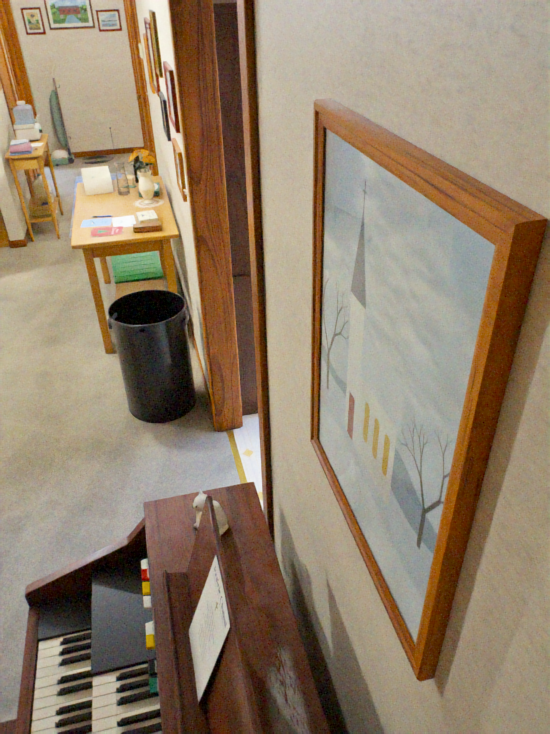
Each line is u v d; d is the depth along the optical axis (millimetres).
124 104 7533
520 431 397
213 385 2928
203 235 2485
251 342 2959
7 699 1986
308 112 740
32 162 4988
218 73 2247
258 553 1292
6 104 5432
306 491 1118
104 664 1269
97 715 1188
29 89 6926
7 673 2060
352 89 589
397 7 472
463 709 562
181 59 2103
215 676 974
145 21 3364
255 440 3041
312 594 1223
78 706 1266
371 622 824
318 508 1040
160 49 2851
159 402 3094
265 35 885
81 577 1471
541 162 335
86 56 7145
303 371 987
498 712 492
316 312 787
